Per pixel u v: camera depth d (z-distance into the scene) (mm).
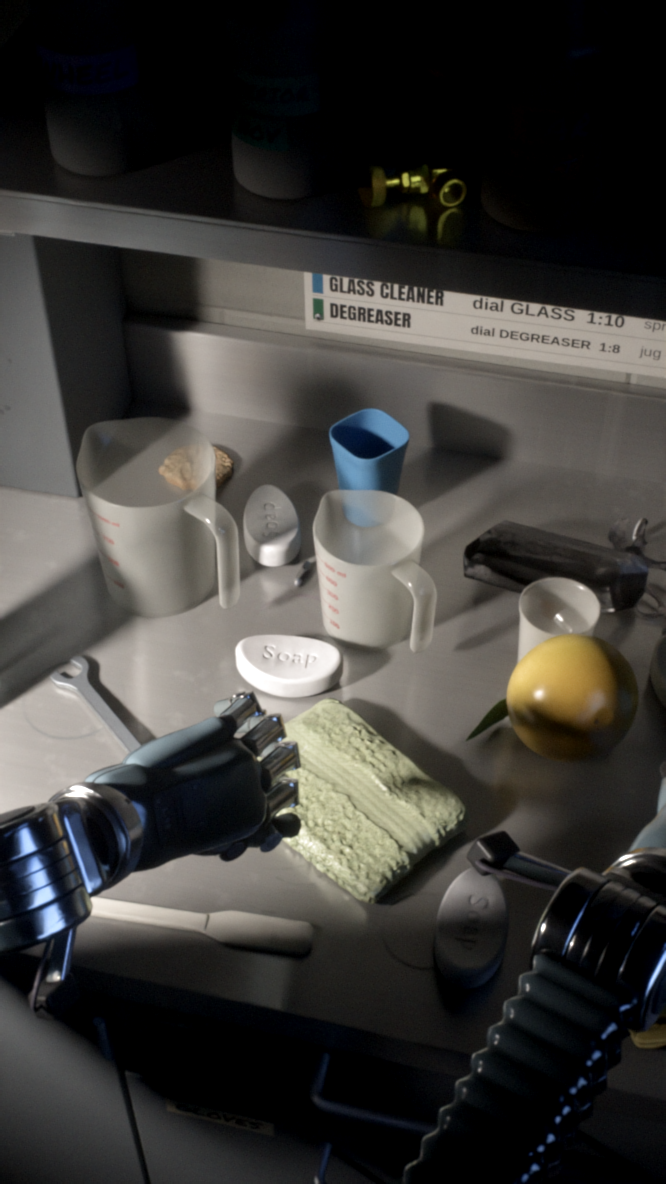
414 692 1271
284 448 1493
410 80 991
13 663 1297
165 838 904
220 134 944
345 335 1446
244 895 1133
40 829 797
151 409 1538
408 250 859
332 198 890
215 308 1464
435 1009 1066
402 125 950
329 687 1263
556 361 1397
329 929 1112
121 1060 1252
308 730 1209
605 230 864
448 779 1207
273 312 1448
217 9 1066
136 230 897
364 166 870
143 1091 1268
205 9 1066
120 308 1466
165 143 937
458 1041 1048
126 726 1248
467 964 1055
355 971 1087
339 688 1275
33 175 911
